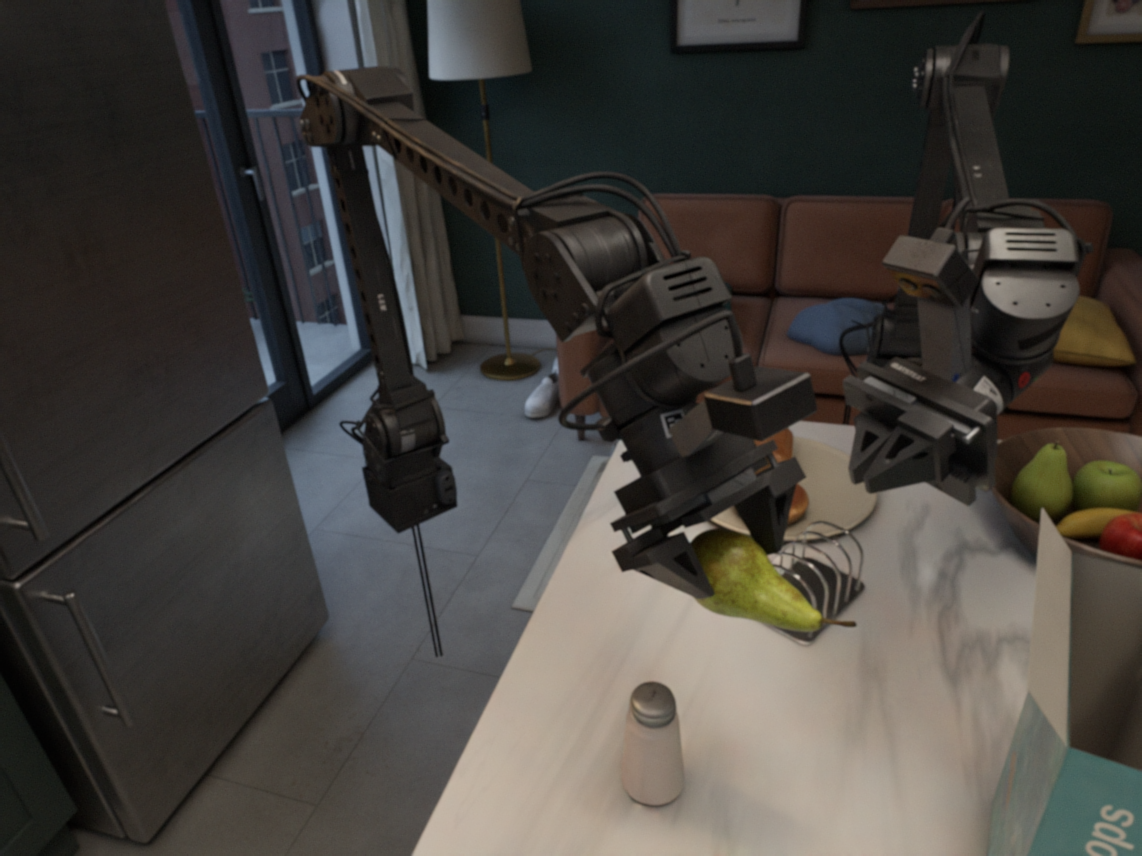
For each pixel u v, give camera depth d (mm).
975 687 788
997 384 550
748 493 504
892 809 679
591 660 848
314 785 1784
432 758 1829
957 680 796
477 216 626
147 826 1628
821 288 3020
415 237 3508
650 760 667
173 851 1663
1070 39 2687
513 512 2674
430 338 3734
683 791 705
